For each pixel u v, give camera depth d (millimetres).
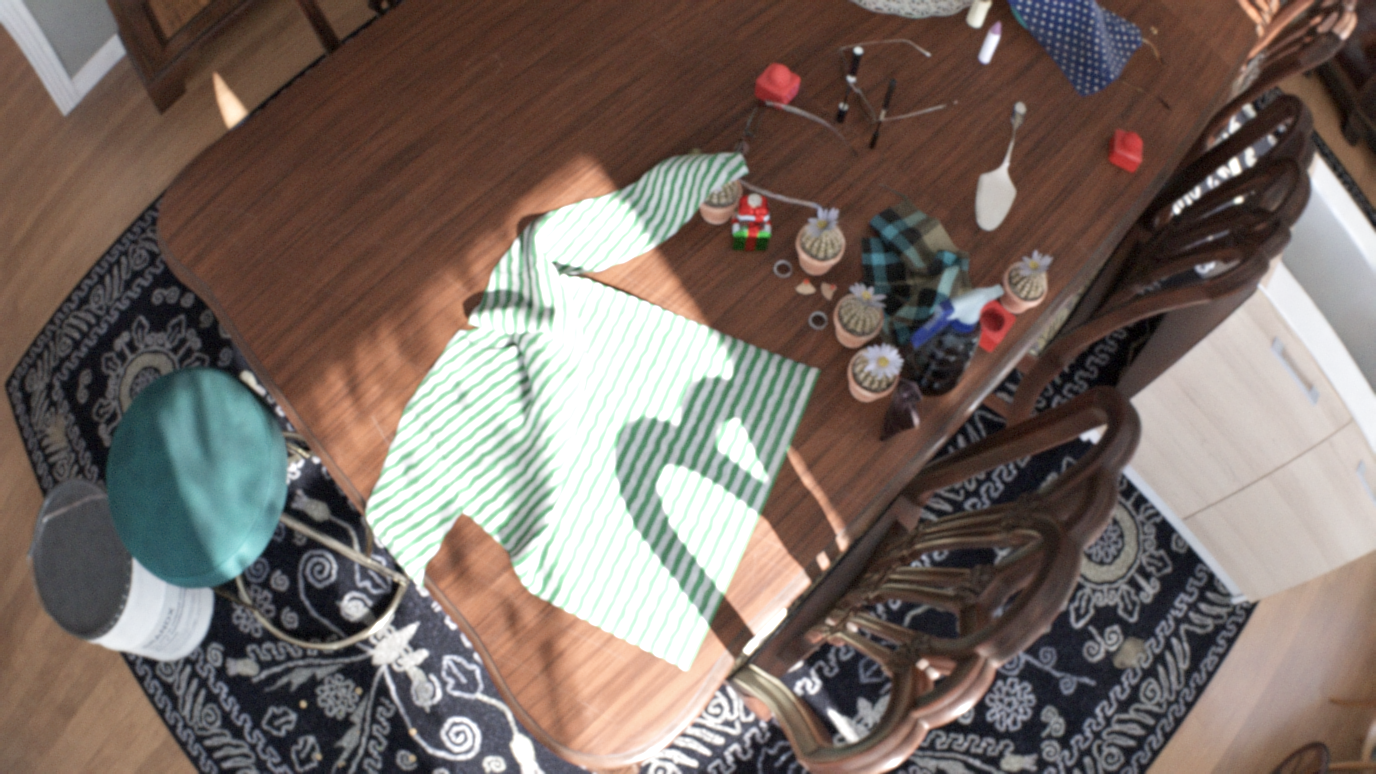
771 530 1084
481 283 1181
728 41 1317
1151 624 1799
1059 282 1198
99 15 2068
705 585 1060
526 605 1050
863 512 1109
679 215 1176
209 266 1187
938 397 1141
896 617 1809
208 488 1196
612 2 1341
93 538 1420
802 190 1233
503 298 1170
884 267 1194
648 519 1084
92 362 1955
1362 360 1478
